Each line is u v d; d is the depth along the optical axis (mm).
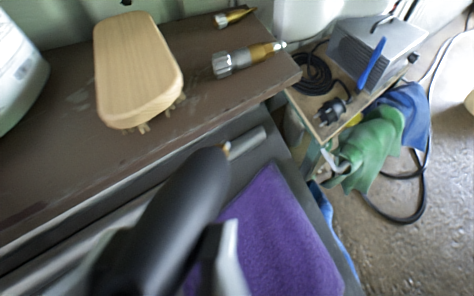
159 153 152
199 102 184
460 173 1050
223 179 119
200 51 245
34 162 135
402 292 704
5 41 155
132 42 193
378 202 919
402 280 728
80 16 246
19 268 246
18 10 204
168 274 71
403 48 415
